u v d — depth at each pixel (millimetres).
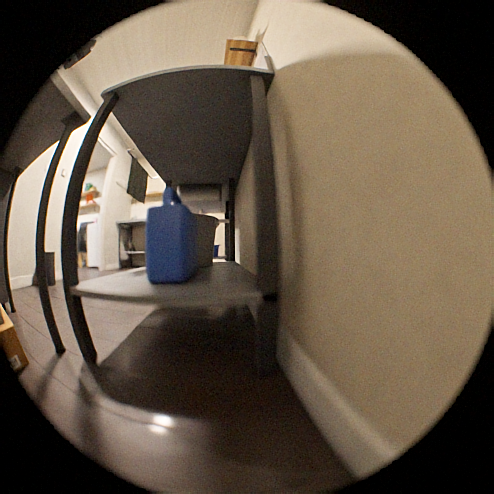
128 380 225
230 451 101
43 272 192
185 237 397
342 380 145
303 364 238
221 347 443
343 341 166
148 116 430
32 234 544
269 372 304
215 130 612
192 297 281
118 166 2088
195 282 414
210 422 165
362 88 82
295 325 315
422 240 74
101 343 330
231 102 438
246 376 309
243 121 557
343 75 94
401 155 78
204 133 626
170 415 164
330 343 192
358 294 153
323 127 184
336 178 184
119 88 224
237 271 629
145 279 428
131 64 564
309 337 254
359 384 113
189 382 274
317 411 154
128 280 395
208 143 714
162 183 2908
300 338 287
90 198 2514
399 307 94
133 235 2822
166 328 540
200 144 715
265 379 294
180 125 540
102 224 1906
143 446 68
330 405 133
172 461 57
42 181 565
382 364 94
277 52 225
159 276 375
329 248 214
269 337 303
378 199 121
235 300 293
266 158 303
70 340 261
